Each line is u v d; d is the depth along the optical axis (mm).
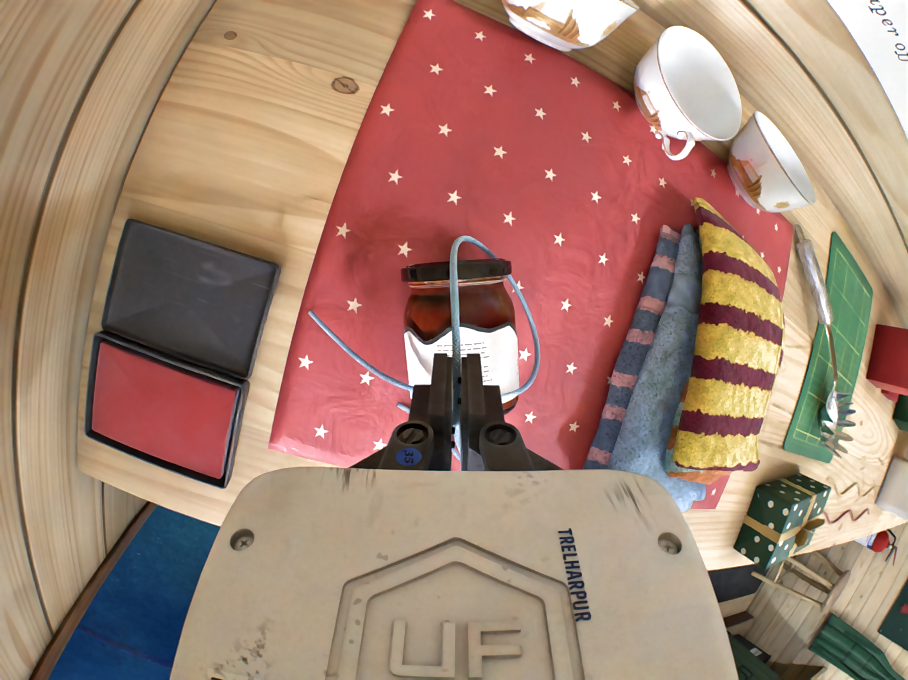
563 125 256
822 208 358
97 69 118
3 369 117
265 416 236
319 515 72
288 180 219
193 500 229
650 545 65
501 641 51
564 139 258
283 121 212
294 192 221
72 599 181
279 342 232
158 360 204
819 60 195
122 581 1006
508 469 103
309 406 242
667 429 279
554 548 66
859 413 468
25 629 109
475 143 243
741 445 261
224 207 211
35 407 150
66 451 189
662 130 258
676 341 269
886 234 339
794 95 256
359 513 73
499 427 121
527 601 57
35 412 150
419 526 70
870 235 370
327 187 226
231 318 219
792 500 335
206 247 209
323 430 246
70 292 170
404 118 230
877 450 548
